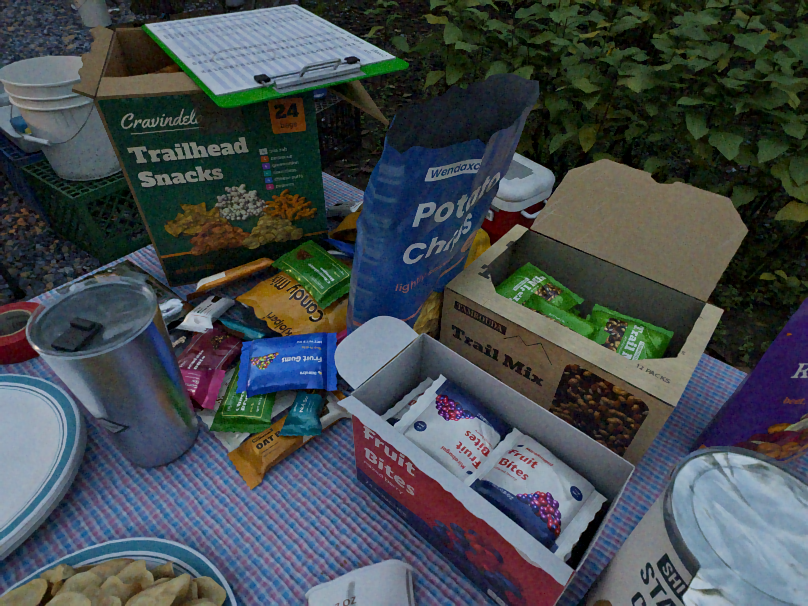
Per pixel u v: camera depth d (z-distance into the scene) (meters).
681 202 0.557
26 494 0.443
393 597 0.392
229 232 0.654
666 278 0.527
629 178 0.586
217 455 0.501
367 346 0.423
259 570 0.426
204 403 0.532
